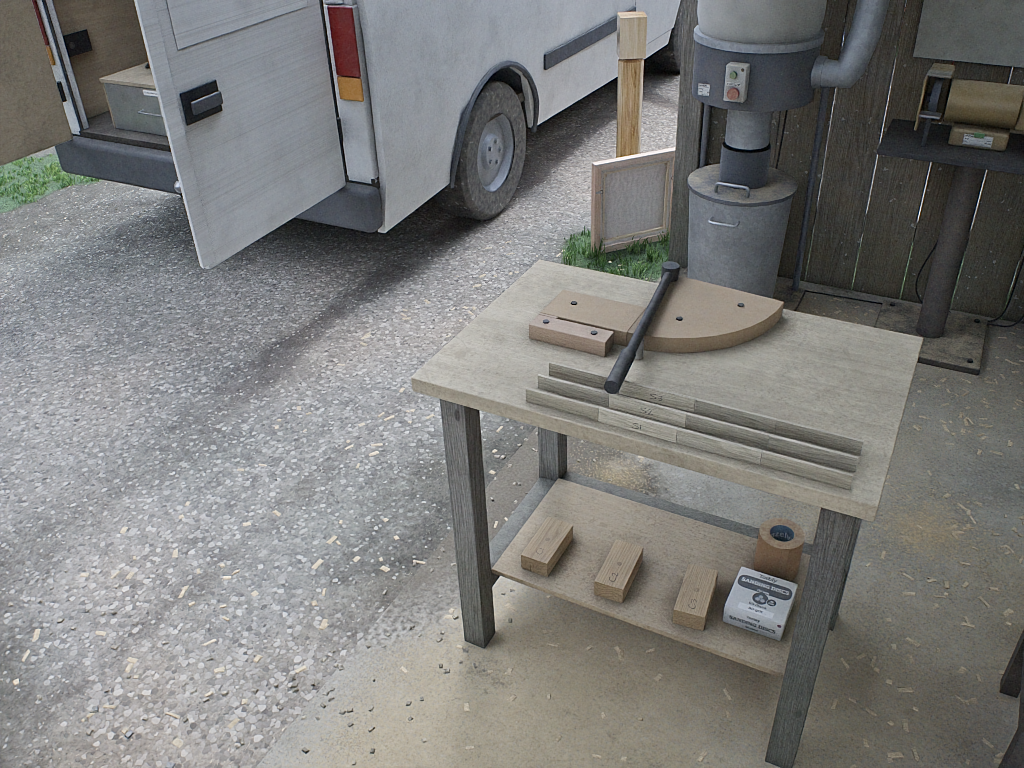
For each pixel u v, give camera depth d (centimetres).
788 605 195.5
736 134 318.2
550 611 234.1
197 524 266.9
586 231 431.4
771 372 174.1
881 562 244.0
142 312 379.5
